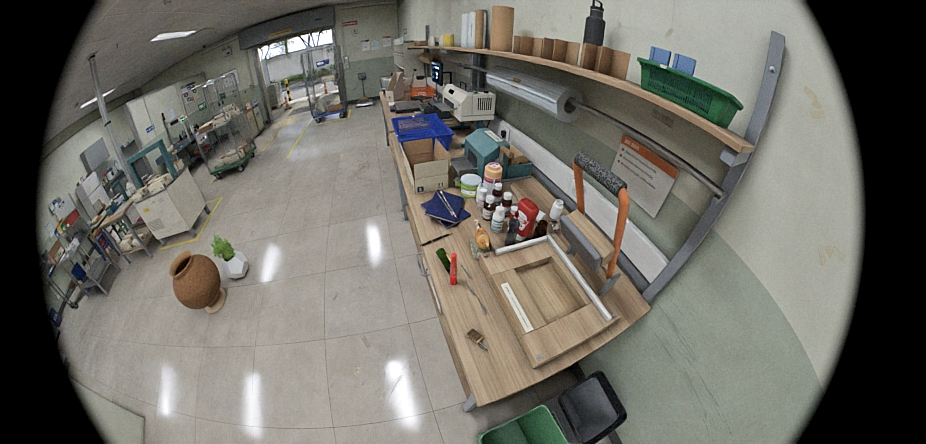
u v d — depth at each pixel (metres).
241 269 1.588
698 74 0.368
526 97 0.925
